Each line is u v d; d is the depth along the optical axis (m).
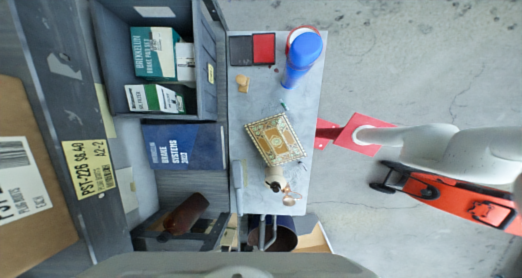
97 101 0.120
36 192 0.094
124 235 0.148
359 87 1.270
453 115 1.295
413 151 0.386
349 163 1.442
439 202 0.945
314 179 1.499
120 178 0.421
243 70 0.446
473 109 1.276
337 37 1.185
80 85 0.109
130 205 0.455
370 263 1.735
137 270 0.090
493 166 0.256
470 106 1.271
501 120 1.289
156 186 0.564
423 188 1.043
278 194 0.546
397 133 0.438
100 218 0.126
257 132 0.423
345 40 1.188
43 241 0.098
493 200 0.788
